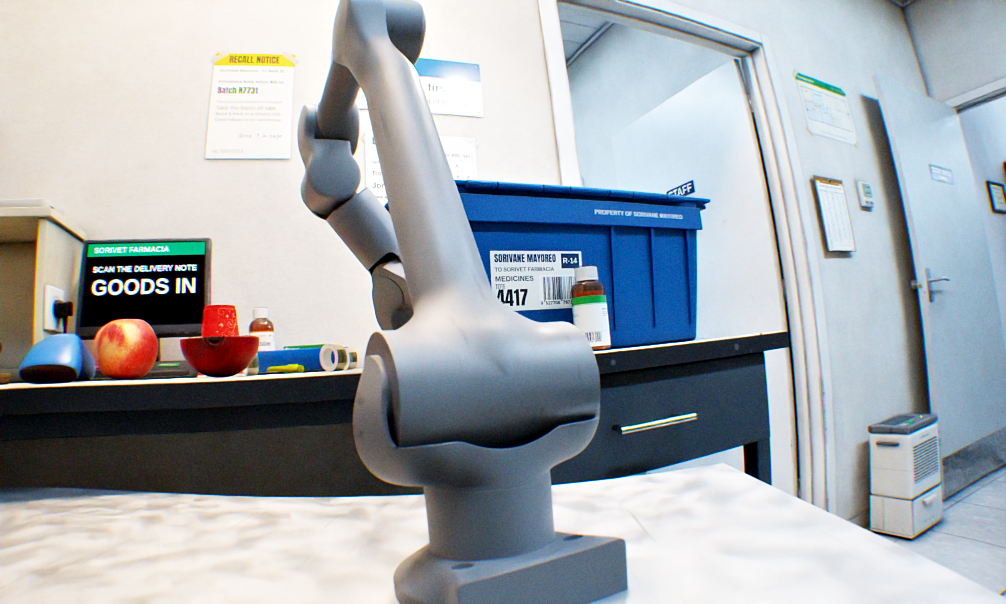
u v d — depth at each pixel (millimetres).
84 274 943
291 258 1236
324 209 639
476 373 246
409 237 311
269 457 1148
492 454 243
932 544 1615
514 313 290
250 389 534
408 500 452
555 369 265
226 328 775
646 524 333
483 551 238
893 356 2136
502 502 242
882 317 2131
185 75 1184
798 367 1975
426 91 1427
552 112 1576
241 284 1182
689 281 926
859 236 2135
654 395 738
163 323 984
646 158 2773
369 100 387
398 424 230
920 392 2212
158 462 1047
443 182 331
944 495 1977
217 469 1098
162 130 1148
